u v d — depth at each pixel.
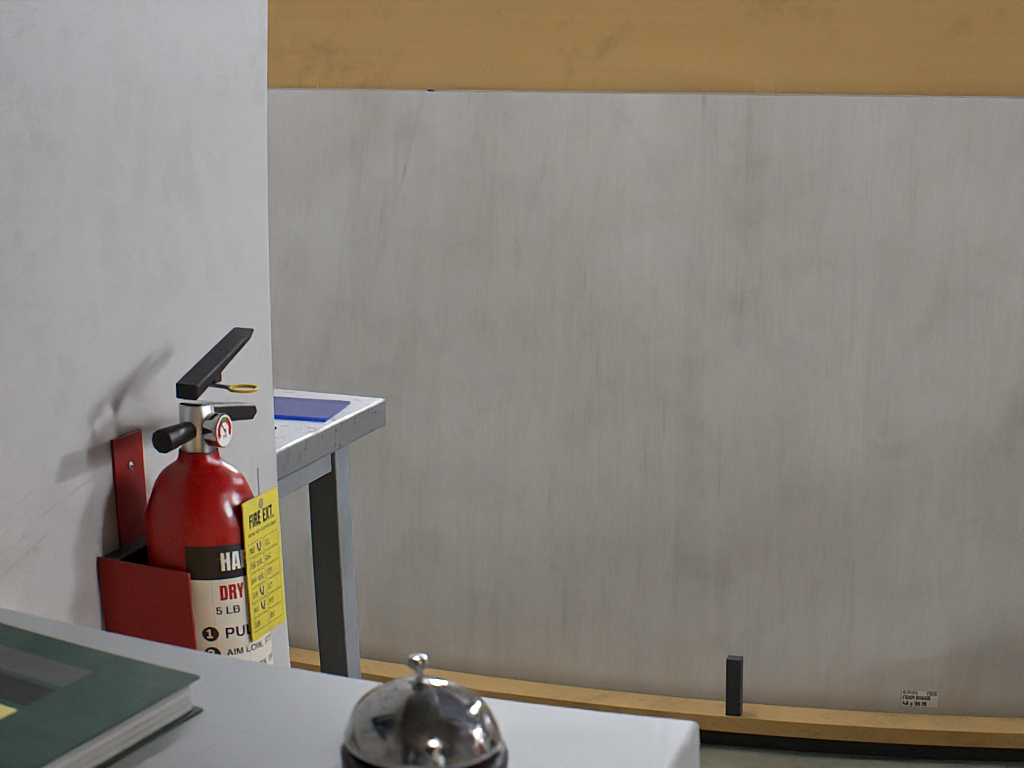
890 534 2.997
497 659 3.143
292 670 0.864
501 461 3.164
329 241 3.267
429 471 3.194
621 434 3.116
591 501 3.121
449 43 3.329
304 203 3.284
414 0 3.344
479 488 3.170
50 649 0.800
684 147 3.123
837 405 3.033
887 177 3.039
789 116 3.084
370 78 3.369
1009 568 2.945
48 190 1.232
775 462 3.051
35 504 1.193
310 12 3.395
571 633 3.114
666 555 3.084
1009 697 2.928
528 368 3.163
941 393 2.994
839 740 2.938
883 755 2.920
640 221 3.133
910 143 3.034
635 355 3.120
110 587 1.275
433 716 0.718
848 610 3.004
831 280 3.050
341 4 3.379
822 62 3.169
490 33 3.310
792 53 3.181
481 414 3.178
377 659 3.197
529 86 3.295
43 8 1.222
